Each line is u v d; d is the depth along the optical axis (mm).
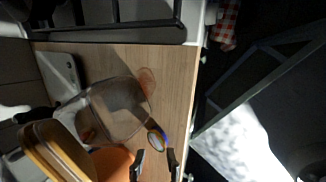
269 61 791
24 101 379
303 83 254
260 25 757
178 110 192
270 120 303
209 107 1080
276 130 303
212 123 391
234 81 922
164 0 188
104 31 266
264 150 332
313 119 264
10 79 344
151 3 199
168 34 202
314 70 240
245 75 877
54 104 400
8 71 338
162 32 206
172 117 202
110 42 270
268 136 316
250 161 360
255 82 862
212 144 402
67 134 140
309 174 261
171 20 153
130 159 273
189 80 167
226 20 258
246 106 318
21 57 357
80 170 99
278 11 702
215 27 276
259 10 738
